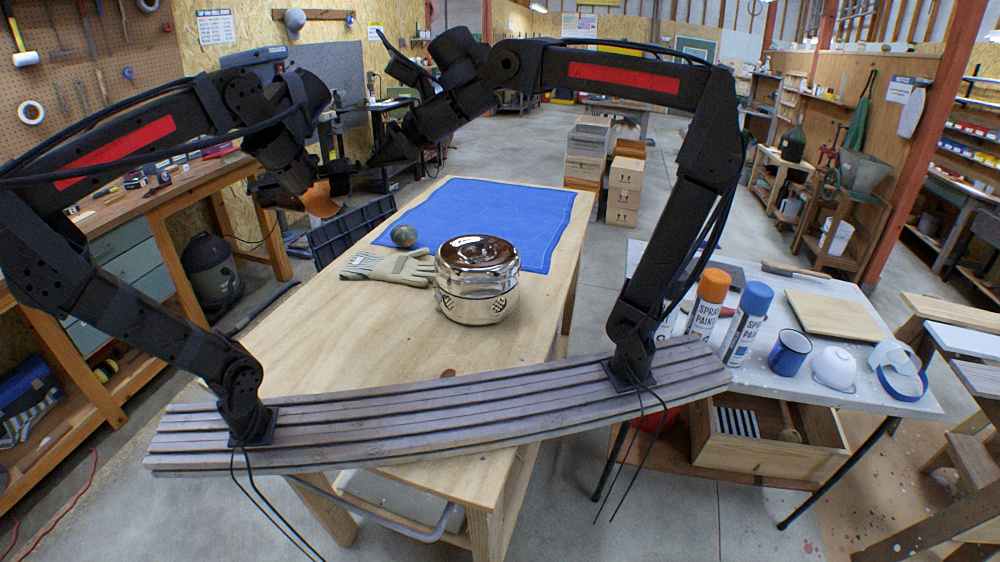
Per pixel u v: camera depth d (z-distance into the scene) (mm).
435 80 455
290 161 418
